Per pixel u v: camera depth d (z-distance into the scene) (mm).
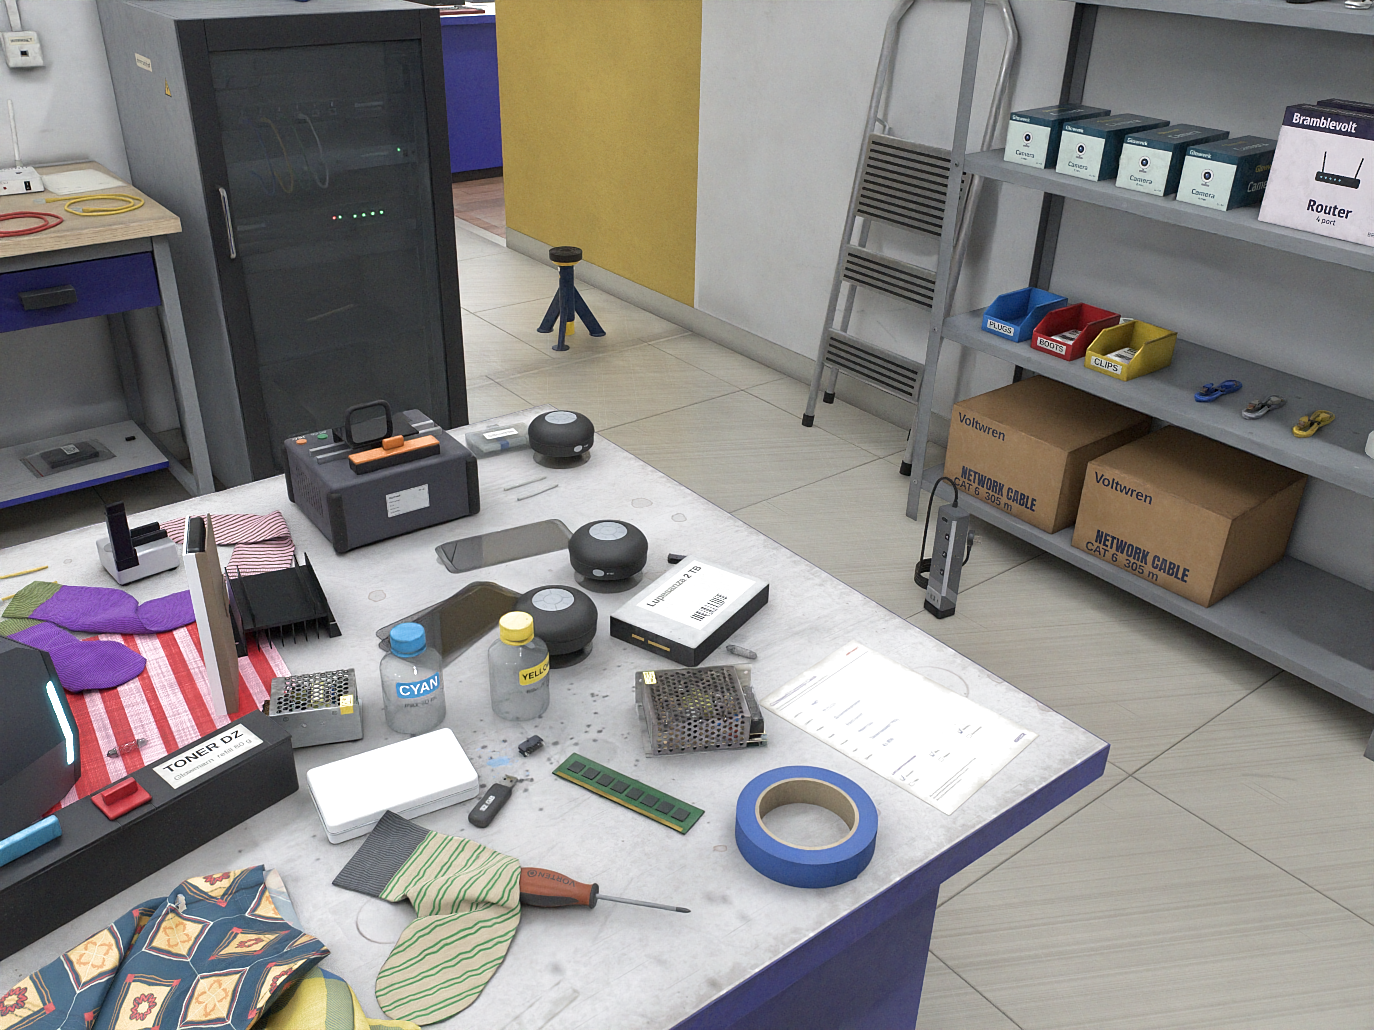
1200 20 2489
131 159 2813
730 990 818
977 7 2445
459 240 5149
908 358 3190
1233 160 2183
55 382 2945
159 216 2383
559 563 1314
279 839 934
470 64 5840
